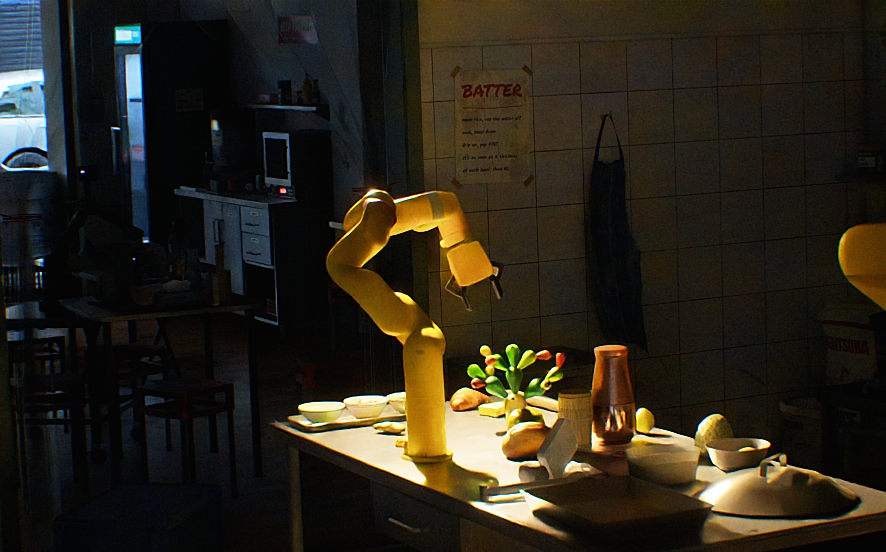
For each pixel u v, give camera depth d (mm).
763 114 8215
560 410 5321
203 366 12132
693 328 8159
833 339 8244
